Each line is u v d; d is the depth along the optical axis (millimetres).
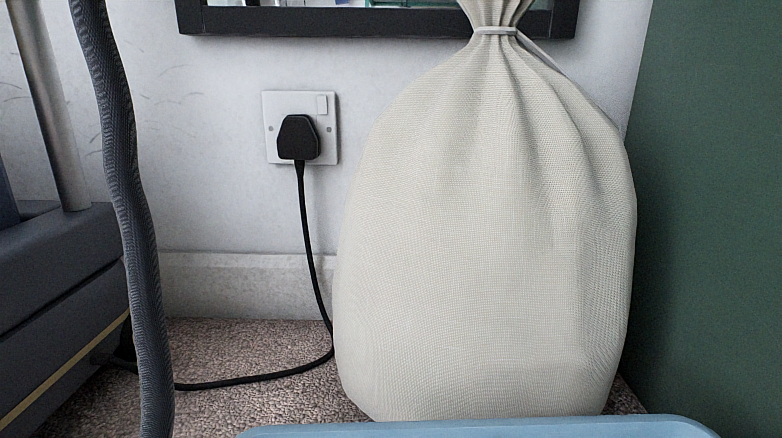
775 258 281
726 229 323
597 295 322
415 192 311
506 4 326
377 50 462
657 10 416
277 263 543
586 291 316
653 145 418
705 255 345
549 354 323
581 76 466
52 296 372
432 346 326
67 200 417
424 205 308
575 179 304
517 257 303
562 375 328
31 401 342
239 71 472
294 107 476
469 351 321
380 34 433
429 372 333
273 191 521
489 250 302
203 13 430
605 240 318
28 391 340
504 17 331
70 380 383
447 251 307
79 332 393
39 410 351
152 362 285
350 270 354
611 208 320
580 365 327
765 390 286
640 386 433
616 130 328
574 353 322
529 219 298
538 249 303
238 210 531
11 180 523
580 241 306
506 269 305
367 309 346
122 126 283
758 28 298
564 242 304
